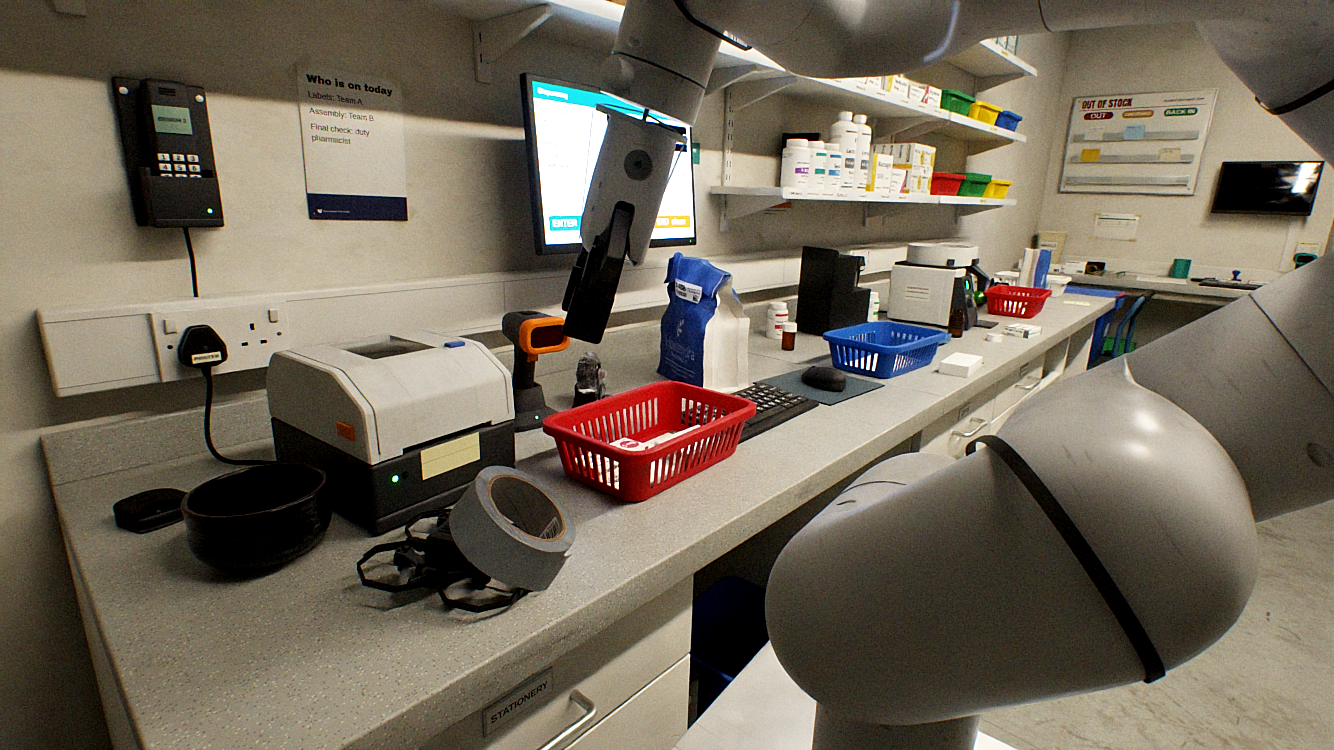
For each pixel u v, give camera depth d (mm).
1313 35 284
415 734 465
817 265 1703
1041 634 228
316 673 485
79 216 752
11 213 711
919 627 254
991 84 2720
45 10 701
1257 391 240
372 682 478
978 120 2365
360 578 562
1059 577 221
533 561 561
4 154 699
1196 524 202
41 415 760
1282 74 314
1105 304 2470
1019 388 1769
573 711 645
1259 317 248
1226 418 246
